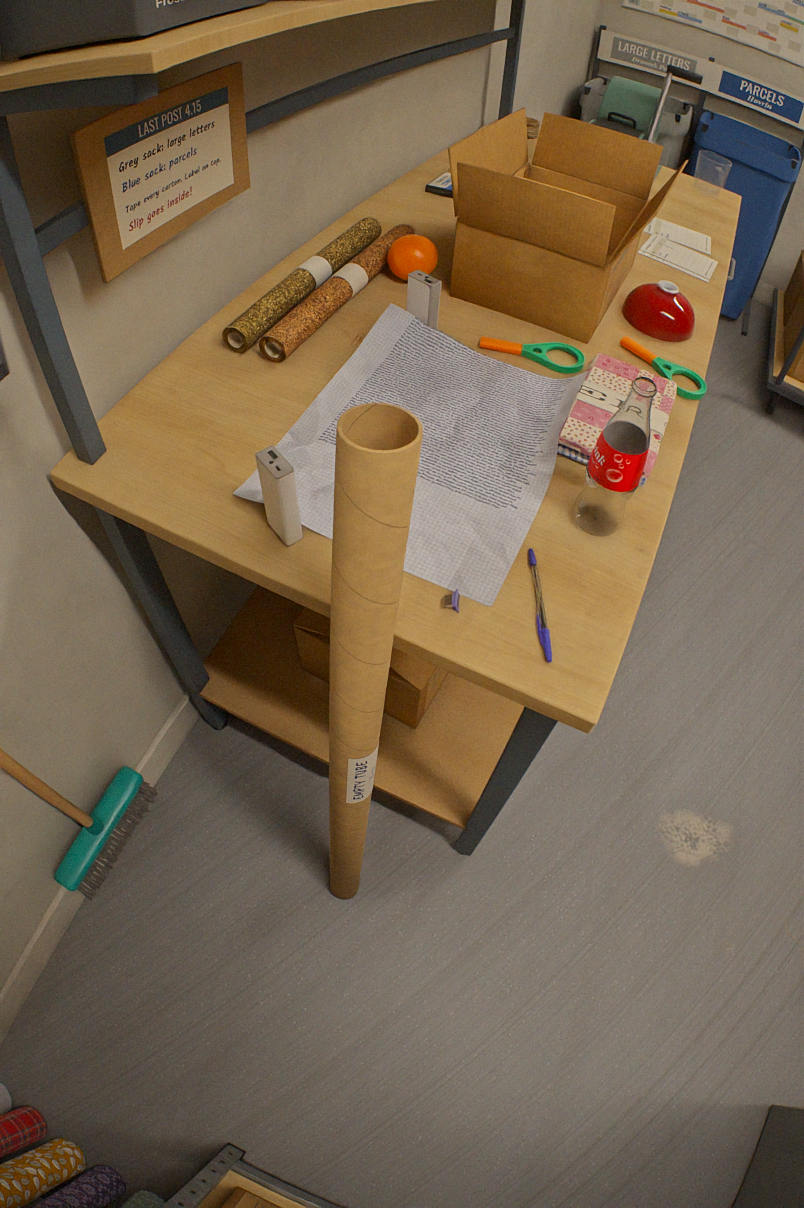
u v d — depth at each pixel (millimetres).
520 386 890
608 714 1596
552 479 802
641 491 801
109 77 328
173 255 835
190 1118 1044
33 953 1127
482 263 928
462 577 720
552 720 739
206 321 985
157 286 840
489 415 854
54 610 931
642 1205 946
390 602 581
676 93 2111
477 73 1366
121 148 560
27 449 752
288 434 821
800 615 1776
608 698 1619
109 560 1021
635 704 1612
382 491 473
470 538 748
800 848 1410
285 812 1438
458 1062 1157
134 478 777
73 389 693
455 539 746
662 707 1610
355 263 969
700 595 1794
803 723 1593
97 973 1200
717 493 2006
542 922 1328
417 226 1137
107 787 1270
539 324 970
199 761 1487
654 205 825
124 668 1184
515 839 1428
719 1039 1166
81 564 955
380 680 676
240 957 1257
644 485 807
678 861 1402
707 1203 929
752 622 1755
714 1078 1114
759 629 1744
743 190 2027
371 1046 1171
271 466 646
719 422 2194
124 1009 1164
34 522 819
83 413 728
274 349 894
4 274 586
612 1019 1207
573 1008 1223
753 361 2430
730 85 1918
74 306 714
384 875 1375
